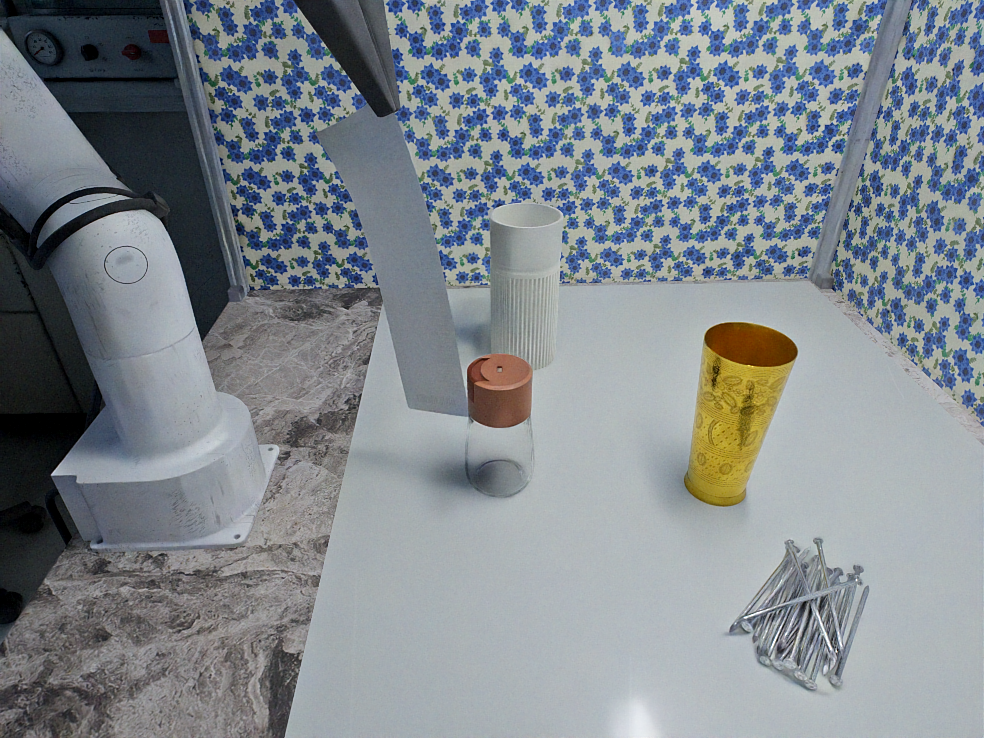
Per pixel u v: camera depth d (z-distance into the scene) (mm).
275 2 754
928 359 751
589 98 826
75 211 422
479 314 880
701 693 429
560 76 810
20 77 464
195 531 536
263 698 430
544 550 532
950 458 627
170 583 509
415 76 803
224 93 805
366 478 606
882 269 831
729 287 948
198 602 494
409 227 509
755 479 603
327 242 917
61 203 427
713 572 513
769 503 577
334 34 422
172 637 468
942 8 716
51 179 471
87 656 456
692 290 940
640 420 680
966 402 695
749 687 433
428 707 422
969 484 596
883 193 825
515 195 891
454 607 486
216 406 541
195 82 779
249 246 915
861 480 601
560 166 872
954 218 706
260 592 501
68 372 1640
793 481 601
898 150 794
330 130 485
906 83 777
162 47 1349
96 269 424
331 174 865
